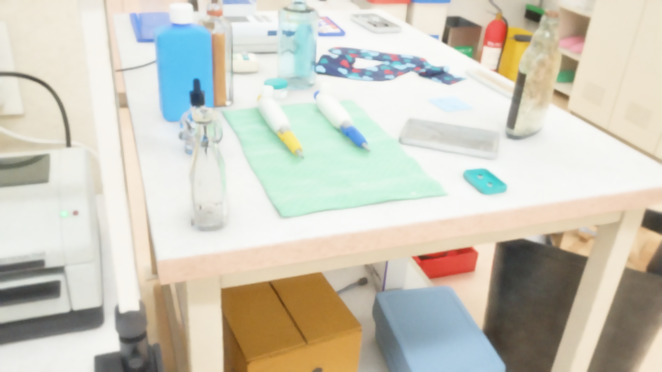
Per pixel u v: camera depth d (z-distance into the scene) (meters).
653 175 0.880
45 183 0.586
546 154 0.922
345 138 0.920
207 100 0.943
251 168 0.818
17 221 0.553
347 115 0.929
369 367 1.271
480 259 2.036
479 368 1.124
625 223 0.914
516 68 3.771
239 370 1.056
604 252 0.950
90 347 0.590
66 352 0.582
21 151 0.808
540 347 1.342
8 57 0.742
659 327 1.224
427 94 1.131
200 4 1.531
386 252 0.778
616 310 1.220
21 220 0.554
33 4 0.730
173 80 0.906
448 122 1.013
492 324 1.382
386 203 0.757
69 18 0.751
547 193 0.809
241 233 0.676
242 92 1.076
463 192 0.796
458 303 1.289
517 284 1.293
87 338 0.601
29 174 0.597
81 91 0.798
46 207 0.565
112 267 0.704
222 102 1.000
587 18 3.585
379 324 1.269
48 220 0.561
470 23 3.806
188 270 0.639
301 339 1.048
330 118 0.950
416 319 1.238
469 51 3.737
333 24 1.511
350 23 1.588
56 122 0.806
